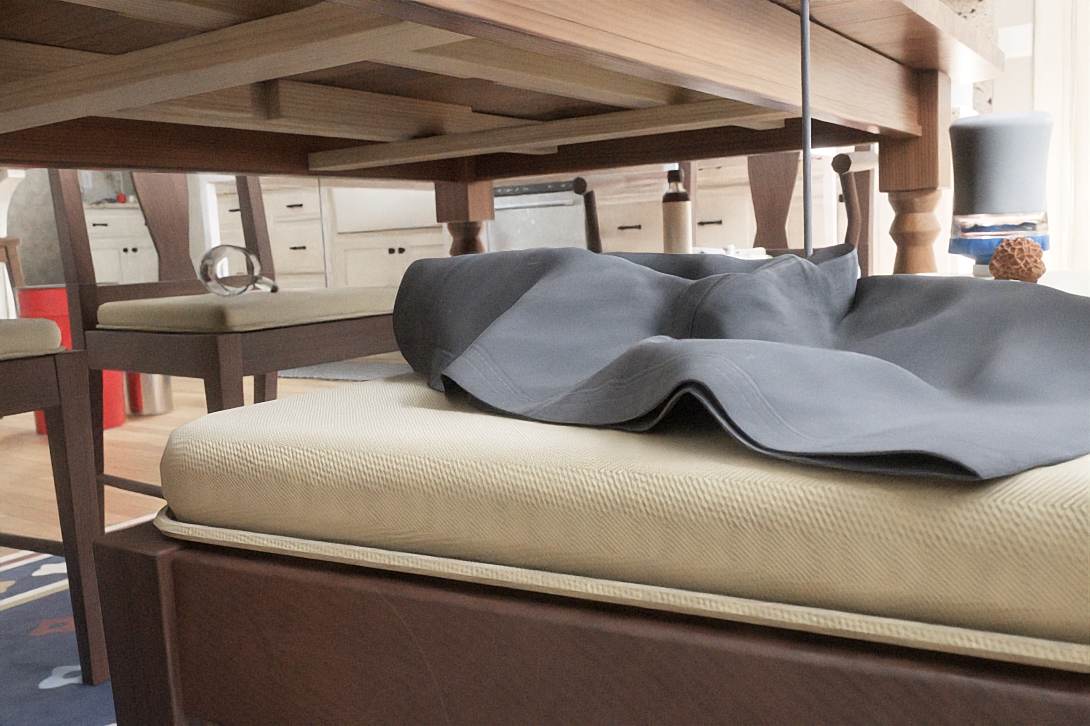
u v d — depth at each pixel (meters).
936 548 0.232
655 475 0.269
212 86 0.725
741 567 0.256
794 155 1.952
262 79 0.706
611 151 1.594
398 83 1.191
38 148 1.124
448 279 0.446
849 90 1.048
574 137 1.197
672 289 0.416
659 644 0.260
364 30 0.574
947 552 0.231
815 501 0.247
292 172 1.437
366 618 0.309
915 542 0.234
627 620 0.268
